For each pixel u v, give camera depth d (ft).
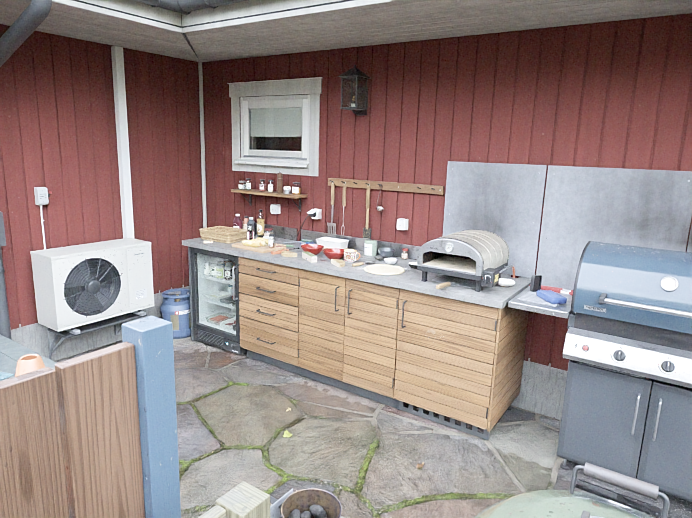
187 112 15.327
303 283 11.716
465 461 9.341
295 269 11.785
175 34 11.582
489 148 10.959
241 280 12.874
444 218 11.694
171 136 14.988
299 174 13.934
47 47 11.887
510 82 10.466
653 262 8.052
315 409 11.025
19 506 1.795
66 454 1.940
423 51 11.412
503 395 10.155
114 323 13.011
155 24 10.675
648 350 7.860
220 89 15.154
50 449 1.858
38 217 12.262
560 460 9.480
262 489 8.408
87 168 13.074
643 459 8.253
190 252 14.014
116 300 12.892
